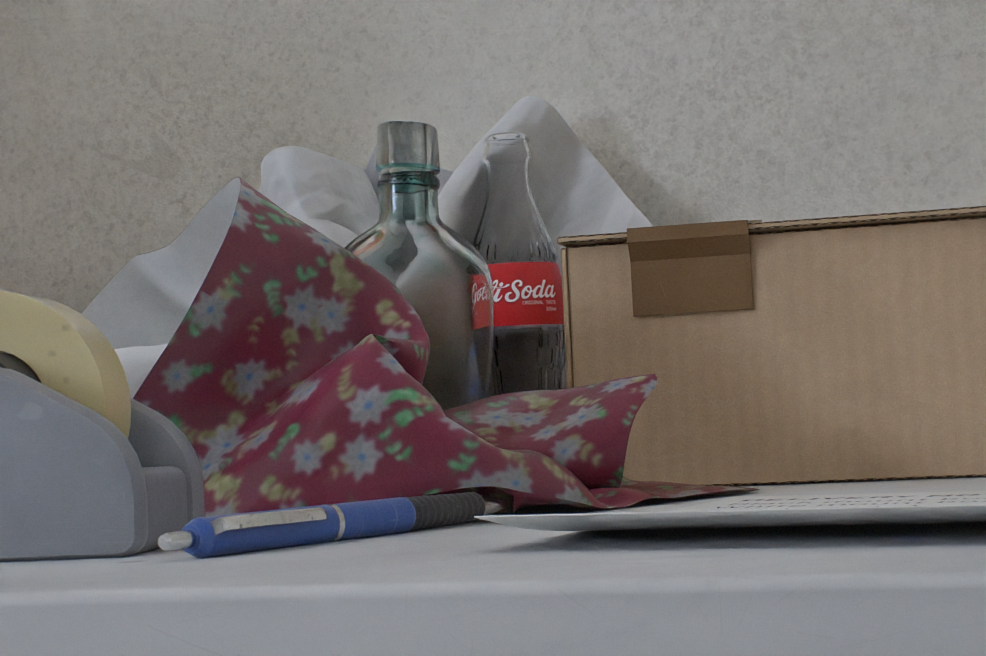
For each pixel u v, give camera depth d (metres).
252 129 0.993
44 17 1.034
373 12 0.975
